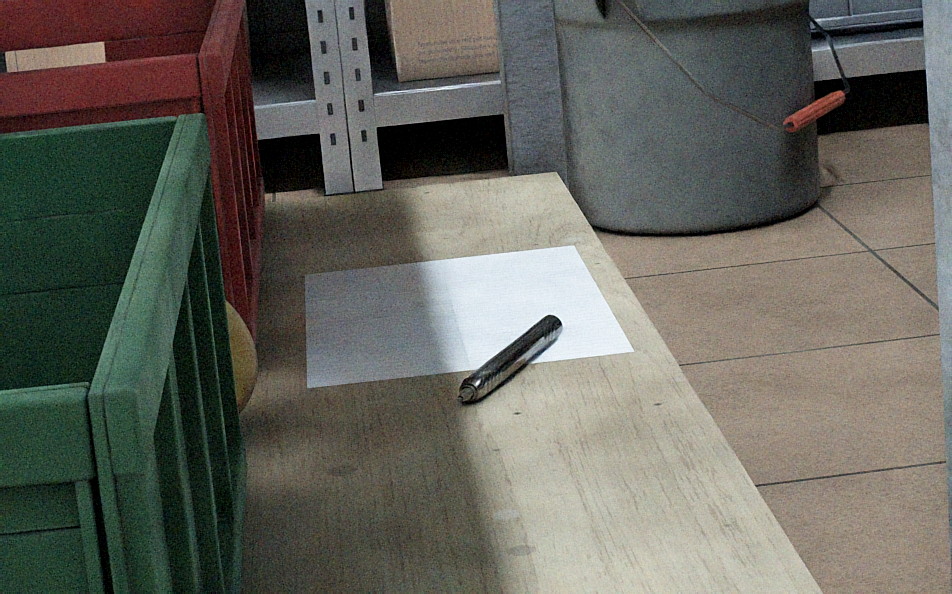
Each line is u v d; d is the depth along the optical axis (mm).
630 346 1077
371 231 1394
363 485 910
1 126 1074
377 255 1326
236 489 844
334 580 807
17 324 887
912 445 1512
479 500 878
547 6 1511
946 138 434
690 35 2157
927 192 2291
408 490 898
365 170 2564
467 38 2624
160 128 878
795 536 1366
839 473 1471
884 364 1706
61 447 497
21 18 1444
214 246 894
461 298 1203
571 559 805
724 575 775
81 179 879
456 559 816
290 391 1056
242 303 1091
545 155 1528
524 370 1055
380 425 990
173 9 1450
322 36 2535
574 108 2255
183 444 699
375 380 1061
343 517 873
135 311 569
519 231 1354
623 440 936
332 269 1301
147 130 878
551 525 842
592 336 1102
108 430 498
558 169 1531
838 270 2008
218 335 900
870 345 1761
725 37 2160
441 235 1364
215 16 1228
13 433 496
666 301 1959
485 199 1458
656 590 768
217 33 1148
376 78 2683
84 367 892
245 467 898
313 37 2534
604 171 2228
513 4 1509
